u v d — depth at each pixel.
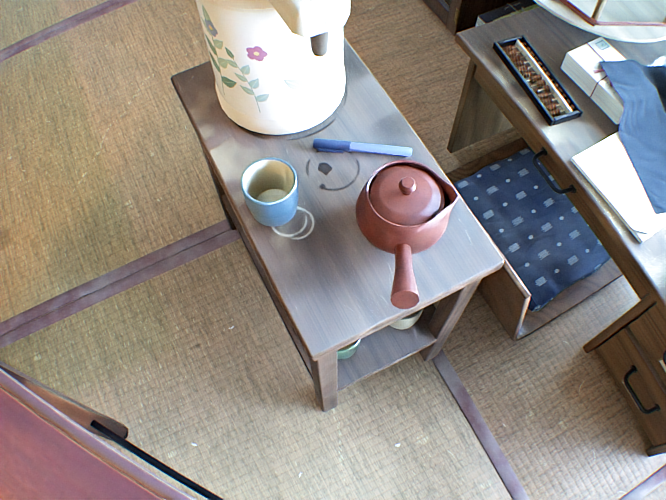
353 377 0.972
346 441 1.072
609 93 0.916
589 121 0.944
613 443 1.055
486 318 1.169
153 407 1.101
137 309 1.186
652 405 0.969
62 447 0.525
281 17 0.563
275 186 0.744
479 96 1.167
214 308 1.185
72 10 1.579
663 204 0.864
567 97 0.951
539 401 1.095
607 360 1.066
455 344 1.147
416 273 0.712
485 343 1.147
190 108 0.823
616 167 0.894
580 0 0.964
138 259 1.231
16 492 0.504
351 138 0.796
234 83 0.721
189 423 1.088
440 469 1.047
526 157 1.283
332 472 1.049
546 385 1.108
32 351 1.148
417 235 0.658
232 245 1.244
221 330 1.166
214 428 1.084
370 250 0.726
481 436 1.070
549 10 0.953
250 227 0.741
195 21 1.531
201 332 1.164
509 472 1.040
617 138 0.919
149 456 0.889
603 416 1.078
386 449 1.065
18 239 1.259
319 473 1.048
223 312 1.182
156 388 1.117
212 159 0.787
